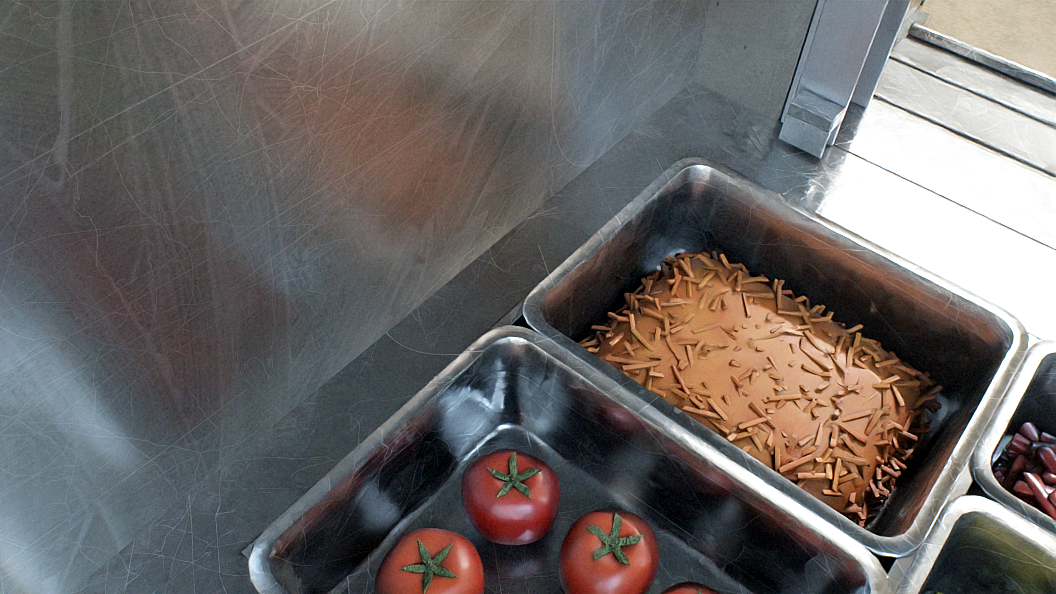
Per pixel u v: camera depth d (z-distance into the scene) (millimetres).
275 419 604
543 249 730
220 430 560
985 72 1084
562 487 693
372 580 636
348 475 581
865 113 873
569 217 757
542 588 638
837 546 563
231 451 582
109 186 400
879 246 746
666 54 812
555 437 704
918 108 1021
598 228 749
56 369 429
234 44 416
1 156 351
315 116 484
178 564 537
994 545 594
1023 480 671
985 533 592
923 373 771
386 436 601
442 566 582
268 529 552
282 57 443
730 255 842
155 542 546
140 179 411
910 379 733
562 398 669
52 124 362
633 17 725
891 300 754
